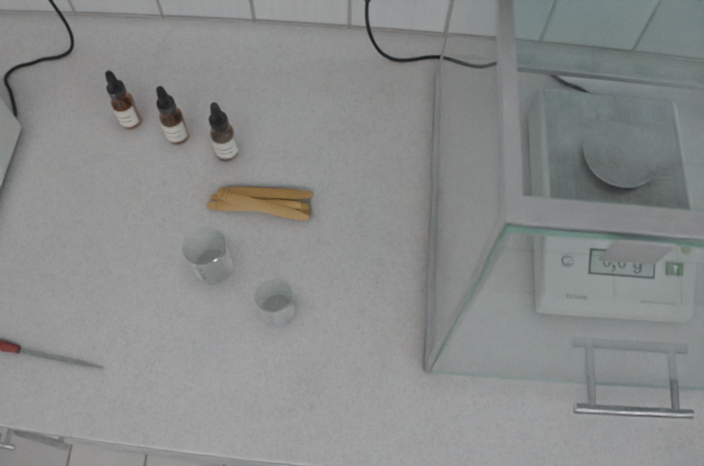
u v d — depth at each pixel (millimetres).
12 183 900
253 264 847
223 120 843
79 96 963
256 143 925
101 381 782
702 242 404
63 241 862
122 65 987
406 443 751
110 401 772
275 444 751
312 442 752
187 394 776
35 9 1033
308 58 989
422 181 898
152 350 799
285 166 909
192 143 926
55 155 919
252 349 800
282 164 910
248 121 941
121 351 798
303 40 1004
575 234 407
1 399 771
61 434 755
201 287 834
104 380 783
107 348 800
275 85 968
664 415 697
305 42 1003
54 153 921
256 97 959
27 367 789
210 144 925
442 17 978
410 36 1007
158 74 979
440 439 753
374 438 754
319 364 792
